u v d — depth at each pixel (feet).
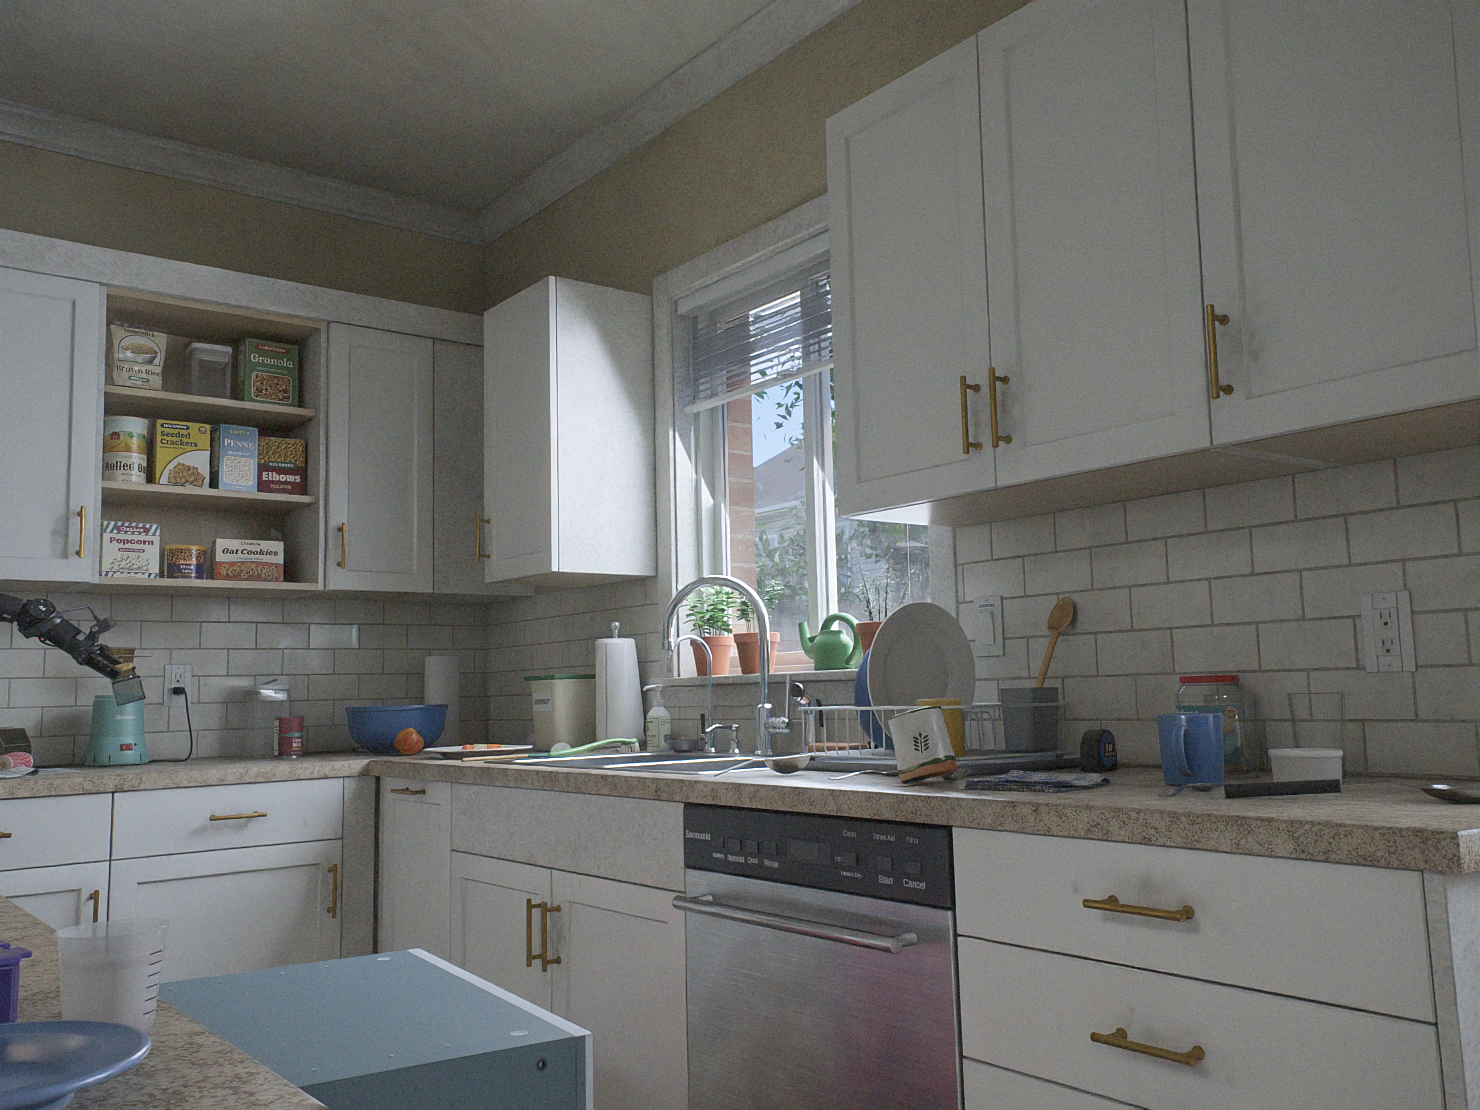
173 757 11.606
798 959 6.192
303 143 12.088
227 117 11.543
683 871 7.006
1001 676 7.919
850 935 5.623
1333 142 5.345
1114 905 4.655
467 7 9.801
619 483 10.877
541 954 8.161
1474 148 4.884
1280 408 5.435
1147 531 7.136
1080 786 5.626
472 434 12.593
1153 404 5.960
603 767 8.091
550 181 12.753
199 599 11.878
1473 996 3.912
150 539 11.011
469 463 12.541
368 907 10.476
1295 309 5.434
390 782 10.275
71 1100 1.494
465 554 12.414
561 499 10.513
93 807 9.341
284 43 10.287
